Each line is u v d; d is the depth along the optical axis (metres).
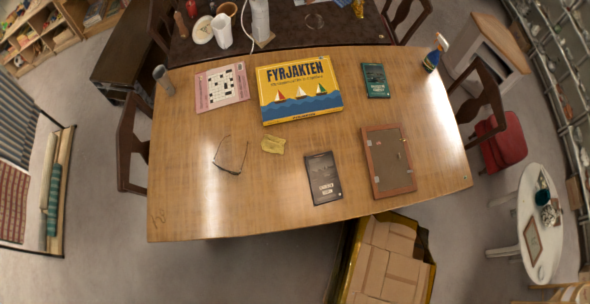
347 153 1.071
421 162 1.065
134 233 1.641
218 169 1.037
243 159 1.053
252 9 1.079
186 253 1.621
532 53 2.373
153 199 0.985
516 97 2.182
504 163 1.502
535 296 1.425
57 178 1.621
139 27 1.738
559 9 1.657
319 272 1.610
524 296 1.445
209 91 1.149
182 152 1.057
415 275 1.177
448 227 1.703
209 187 1.011
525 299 1.433
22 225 1.071
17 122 1.102
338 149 1.076
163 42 1.231
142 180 1.778
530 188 1.229
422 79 1.219
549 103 2.225
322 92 1.115
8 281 1.289
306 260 1.635
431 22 2.436
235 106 1.133
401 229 1.261
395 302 1.133
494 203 1.657
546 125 2.088
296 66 1.158
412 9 2.482
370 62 1.236
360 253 1.220
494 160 1.598
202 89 1.152
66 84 2.101
